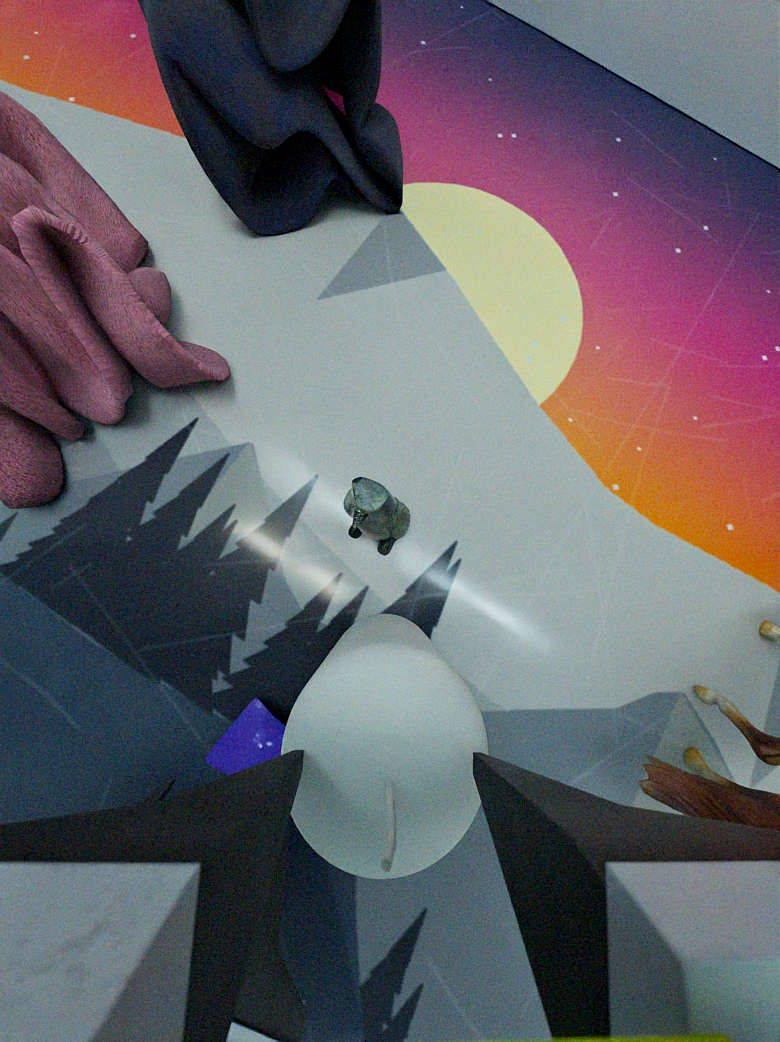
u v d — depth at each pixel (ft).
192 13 0.581
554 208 0.952
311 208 0.864
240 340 0.836
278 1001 0.448
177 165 0.911
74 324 0.582
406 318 0.870
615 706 0.739
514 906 0.220
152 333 0.607
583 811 0.193
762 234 0.976
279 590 0.743
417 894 0.662
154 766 0.674
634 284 0.924
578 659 0.752
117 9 0.990
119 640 0.709
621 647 0.761
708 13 0.881
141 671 0.702
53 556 0.730
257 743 0.629
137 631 0.714
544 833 0.187
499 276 0.905
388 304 0.874
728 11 0.863
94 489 0.758
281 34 0.637
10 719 0.674
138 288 0.682
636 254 0.941
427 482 0.801
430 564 0.769
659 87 1.023
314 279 0.874
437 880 0.667
